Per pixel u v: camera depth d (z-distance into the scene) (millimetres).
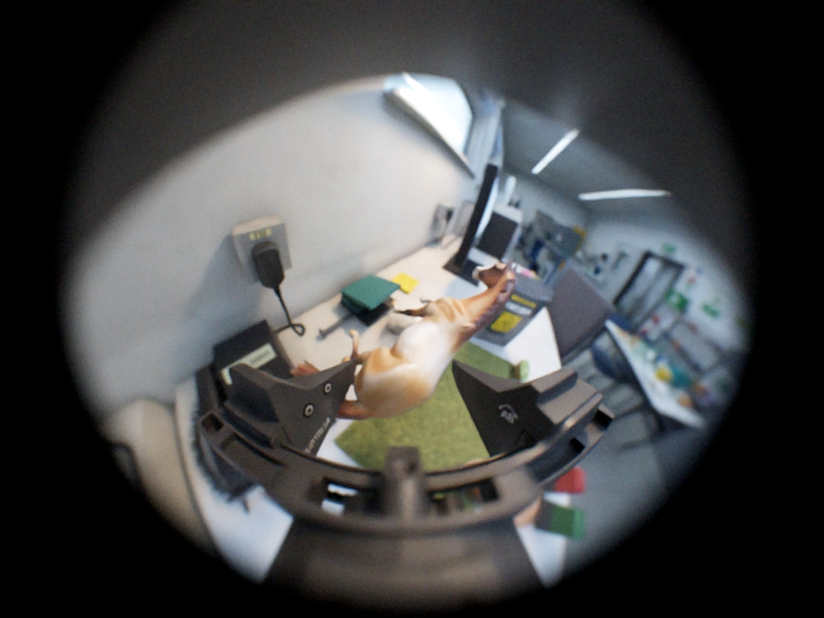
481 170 1268
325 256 303
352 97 156
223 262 114
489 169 298
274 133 107
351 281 421
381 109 214
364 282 376
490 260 873
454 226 1206
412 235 624
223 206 94
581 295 329
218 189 79
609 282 1573
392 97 199
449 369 261
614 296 1325
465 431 140
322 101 127
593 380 548
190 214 55
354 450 96
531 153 2450
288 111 102
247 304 165
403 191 433
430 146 421
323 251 293
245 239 111
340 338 277
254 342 137
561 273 1678
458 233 1211
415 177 446
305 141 152
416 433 138
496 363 277
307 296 296
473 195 1387
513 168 4322
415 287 495
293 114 110
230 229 113
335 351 247
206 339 88
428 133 375
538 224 4521
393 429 140
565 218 3715
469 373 69
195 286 76
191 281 69
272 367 131
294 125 122
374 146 264
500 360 284
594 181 1516
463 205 1110
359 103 173
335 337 275
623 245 1275
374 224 398
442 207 683
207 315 94
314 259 280
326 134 171
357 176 275
